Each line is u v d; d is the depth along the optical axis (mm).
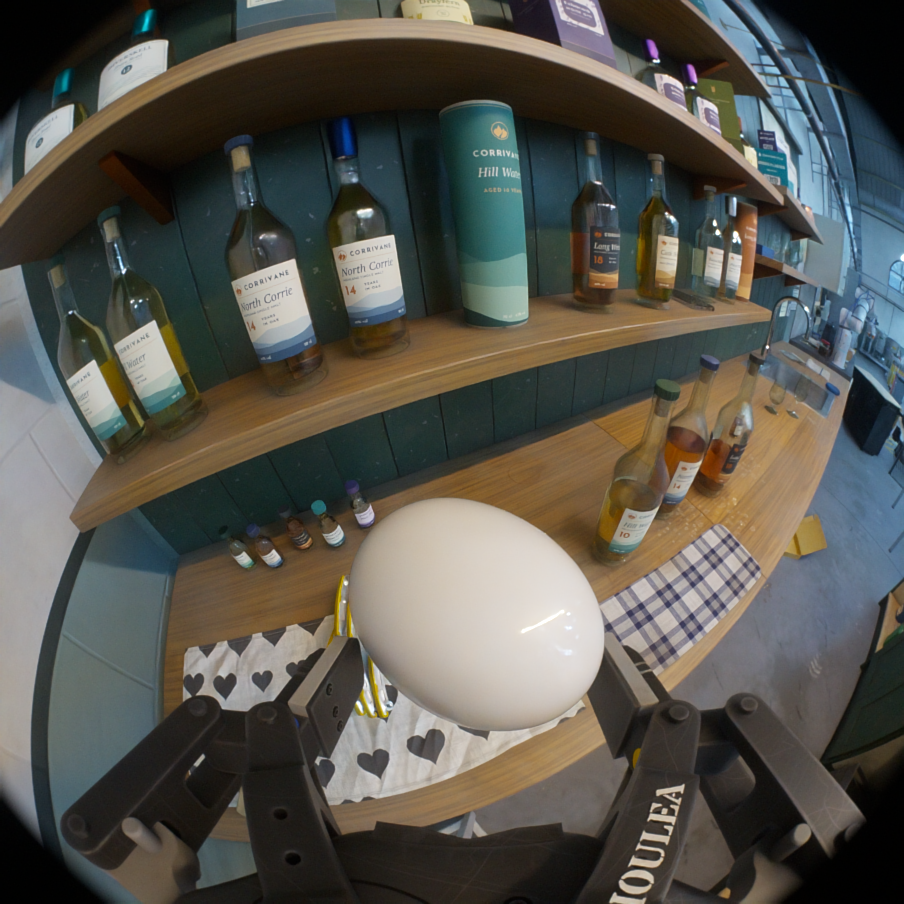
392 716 321
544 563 75
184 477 275
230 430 290
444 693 63
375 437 592
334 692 71
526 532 87
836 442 1565
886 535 702
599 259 376
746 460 553
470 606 67
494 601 67
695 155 311
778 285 874
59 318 215
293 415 294
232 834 153
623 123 276
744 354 1017
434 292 476
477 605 67
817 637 667
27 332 184
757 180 280
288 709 55
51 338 219
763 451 561
